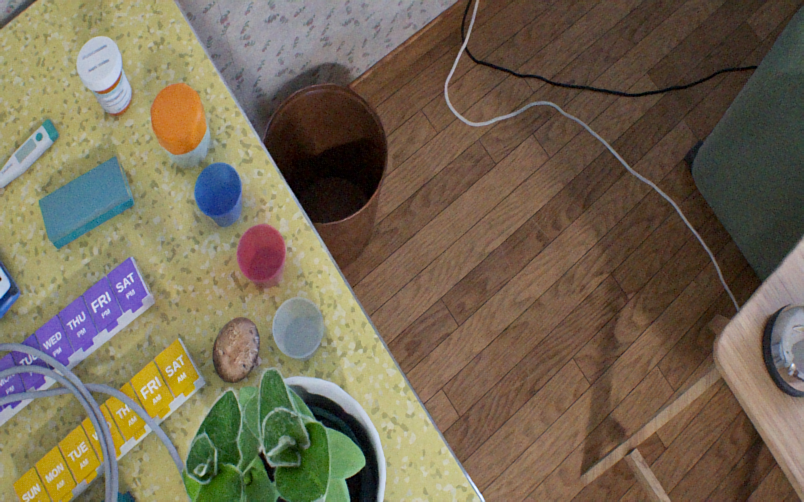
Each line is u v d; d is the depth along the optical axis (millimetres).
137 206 723
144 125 747
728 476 1390
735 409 1427
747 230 1340
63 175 730
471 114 1585
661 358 1453
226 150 741
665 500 1241
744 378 773
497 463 1392
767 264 1332
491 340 1455
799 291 801
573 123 1586
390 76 1583
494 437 1405
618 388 1435
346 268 1487
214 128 748
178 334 690
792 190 1179
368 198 1509
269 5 1147
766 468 1395
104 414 643
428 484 660
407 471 663
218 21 1089
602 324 1469
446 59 1619
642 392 1433
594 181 1551
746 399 767
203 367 683
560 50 1634
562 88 1608
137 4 786
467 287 1483
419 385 1428
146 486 651
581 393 1431
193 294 701
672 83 1621
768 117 1151
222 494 454
